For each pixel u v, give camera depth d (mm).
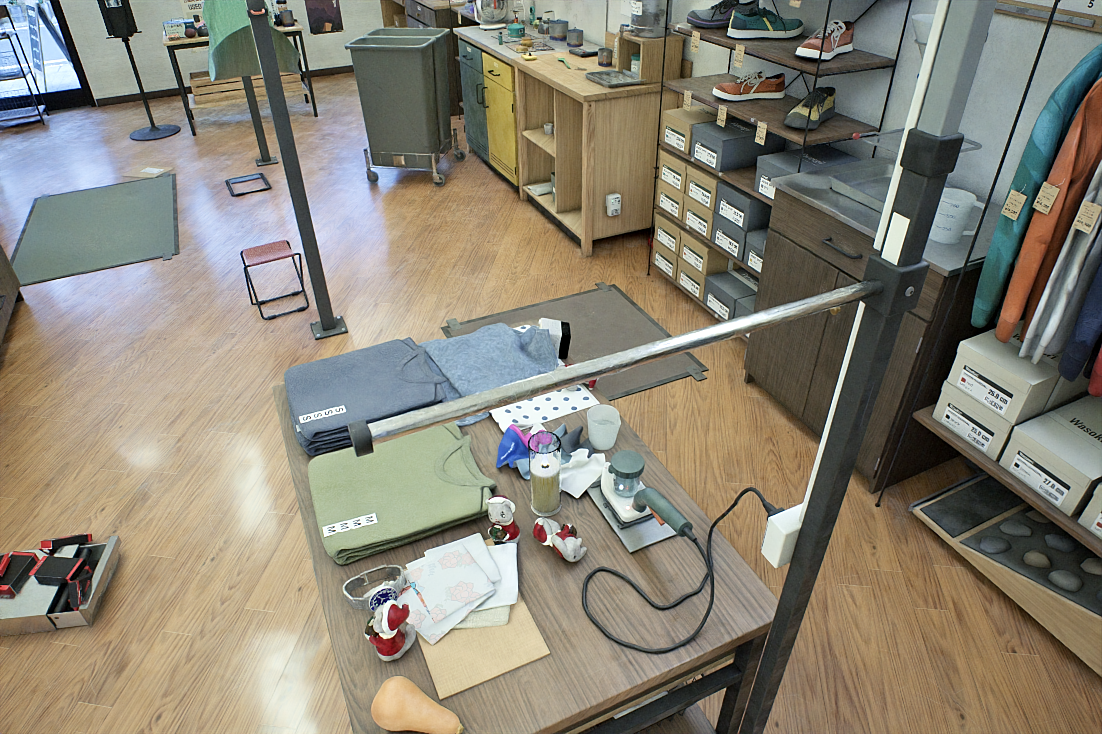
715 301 3120
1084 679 1781
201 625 1965
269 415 2723
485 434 1411
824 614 1966
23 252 3939
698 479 2408
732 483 2390
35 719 1738
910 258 629
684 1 3324
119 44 6270
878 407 2185
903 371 2056
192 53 6558
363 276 3626
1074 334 1568
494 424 1436
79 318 3340
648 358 562
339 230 4088
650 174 3657
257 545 2200
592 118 3336
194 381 2910
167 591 2060
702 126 2912
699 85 2970
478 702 959
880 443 2216
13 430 2668
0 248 3304
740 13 2624
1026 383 1740
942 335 1991
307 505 1261
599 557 1158
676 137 3063
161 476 2455
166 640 1926
